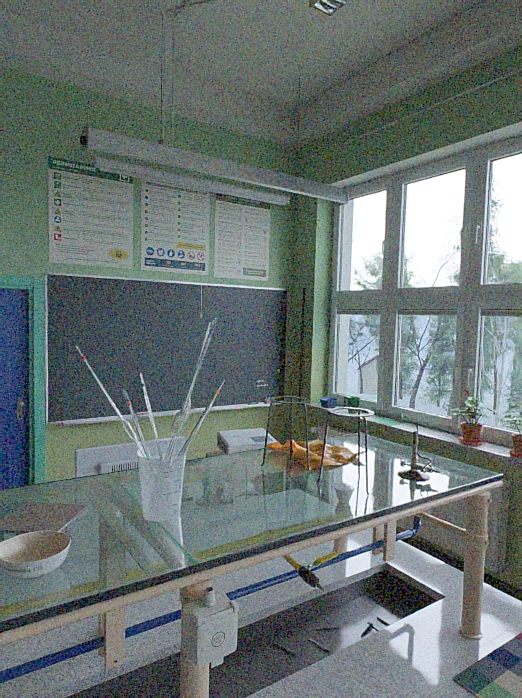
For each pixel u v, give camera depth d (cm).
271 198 460.7
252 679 135.4
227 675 136.7
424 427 385.7
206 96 408.3
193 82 400.8
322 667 127.2
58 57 342.1
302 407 491.3
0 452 363.7
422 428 381.8
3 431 363.8
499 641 139.6
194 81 401.2
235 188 437.6
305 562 182.0
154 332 418.2
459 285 361.0
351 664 128.6
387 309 423.0
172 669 135.1
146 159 310.9
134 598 80.7
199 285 439.2
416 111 367.7
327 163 453.7
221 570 90.1
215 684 133.2
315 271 471.7
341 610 168.7
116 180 392.2
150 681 131.5
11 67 345.2
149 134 405.2
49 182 364.3
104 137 298.7
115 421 406.7
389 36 339.6
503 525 306.6
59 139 366.4
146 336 414.3
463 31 309.9
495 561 307.7
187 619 82.4
